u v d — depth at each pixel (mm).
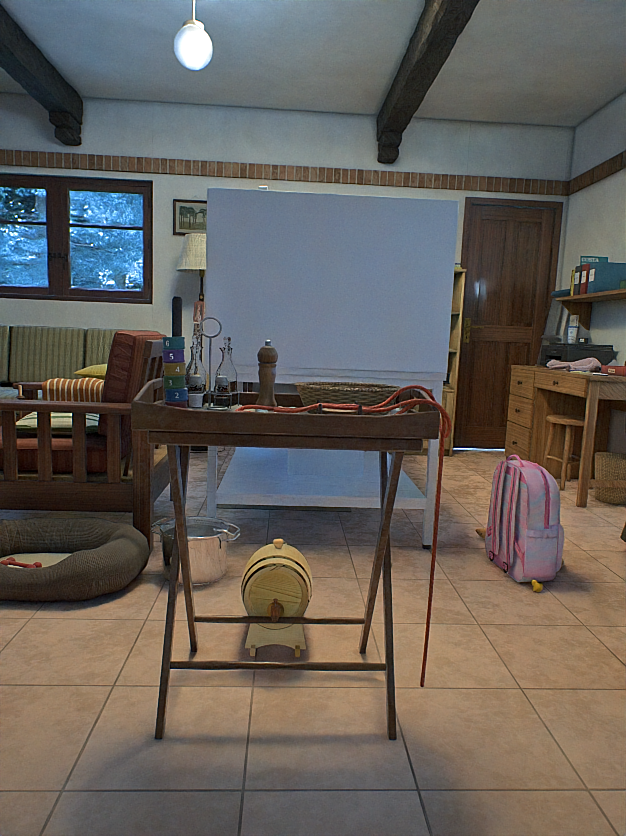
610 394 3310
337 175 4658
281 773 1244
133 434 2337
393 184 4690
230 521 2885
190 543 2109
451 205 2393
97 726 1367
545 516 2233
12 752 1273
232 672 1606
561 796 1211
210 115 4569
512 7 3066
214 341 2424
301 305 2420
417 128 4659
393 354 2466
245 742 1333
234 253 2380
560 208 4789
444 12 2765
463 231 4776
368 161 4675
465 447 5063
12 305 4691
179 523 1384
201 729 1371
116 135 4555
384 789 1211
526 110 4411
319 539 2681
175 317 1277
